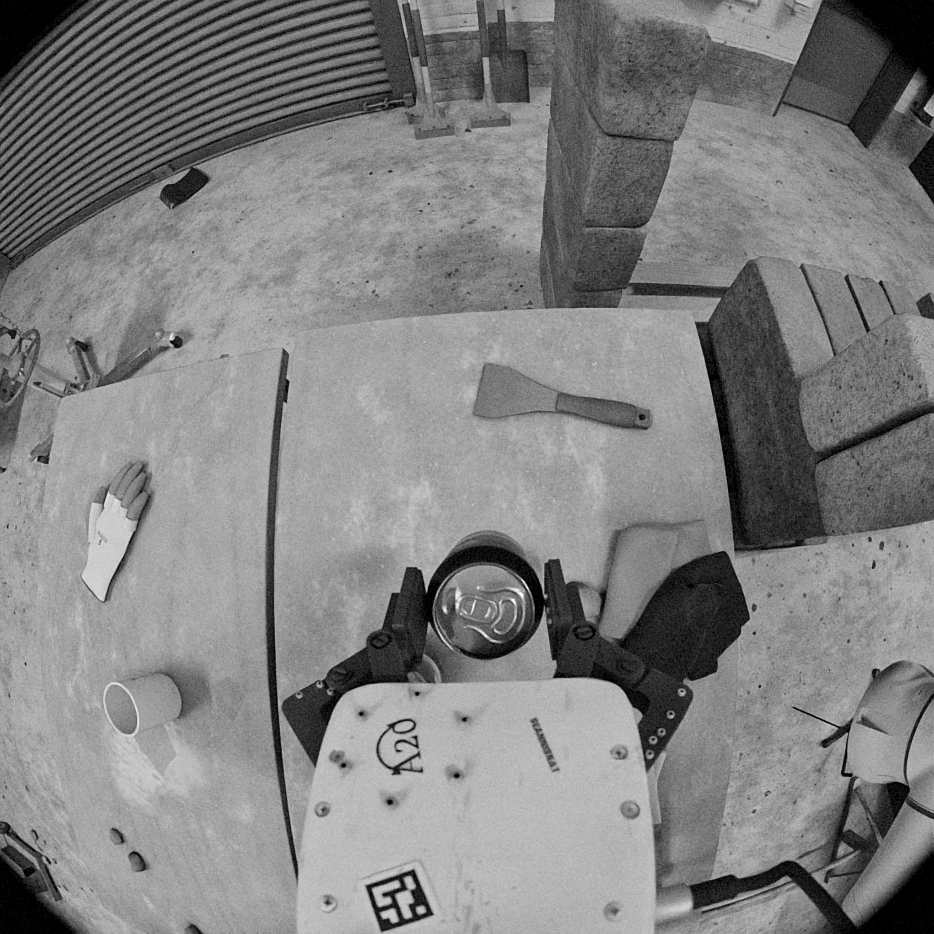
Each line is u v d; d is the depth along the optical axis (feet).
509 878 0.220
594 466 1.648
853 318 1.545
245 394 1.892
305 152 5.819
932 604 3.180
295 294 4.993
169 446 1.880
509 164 5.221
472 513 1.654
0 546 4.762
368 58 4.867
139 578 1.733
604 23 1.128
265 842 1.374
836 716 3.128
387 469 1.730
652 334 1.757
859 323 1.535
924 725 0.833
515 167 5.195
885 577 3.407
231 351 4.900
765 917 2.463
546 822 0.262
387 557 1.646
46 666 1.668
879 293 1.562
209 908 1.254
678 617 1.368
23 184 4.798
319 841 0.259
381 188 5.327
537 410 1.698
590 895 0.200
